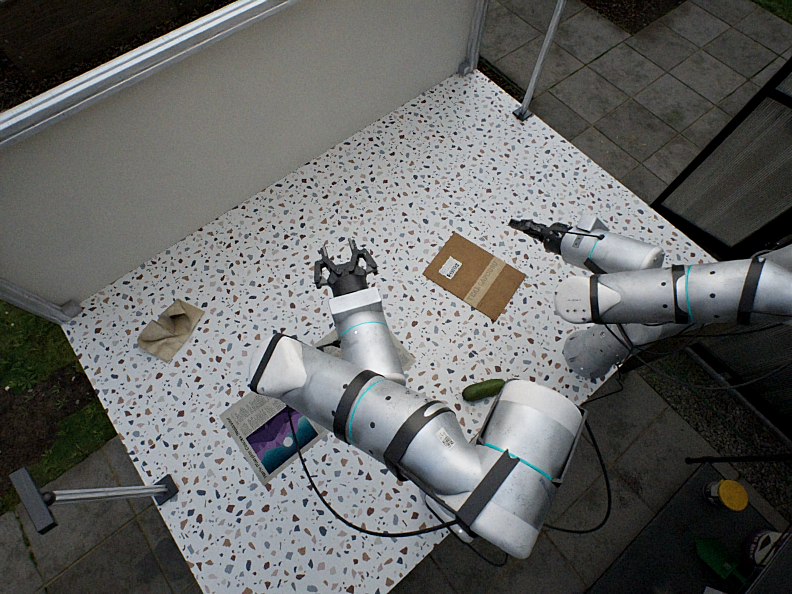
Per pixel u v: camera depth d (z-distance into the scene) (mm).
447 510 464
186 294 1398
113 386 1278
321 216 1519
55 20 2792
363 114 1619
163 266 1439
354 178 1586
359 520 1138
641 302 746
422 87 1733
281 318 1366
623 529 1877
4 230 1051
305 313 1373
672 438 2030
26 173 988
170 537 1863
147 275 1426
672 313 718
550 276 1426
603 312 796
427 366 1304
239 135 1313
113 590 1782
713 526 1740
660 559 1693
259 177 1505
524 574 1810
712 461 1823
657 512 1791
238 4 1012
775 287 613
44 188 1041
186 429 1229
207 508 1148
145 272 1430
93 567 1815
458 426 523
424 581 1799
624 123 2822
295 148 1516
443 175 1592
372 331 736
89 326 1354
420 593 1782
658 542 1717
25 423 2053
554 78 2987
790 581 1124
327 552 1108
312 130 1505
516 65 3037
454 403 1260
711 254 2429
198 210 1431
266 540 1118
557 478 455
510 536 418
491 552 1842
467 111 1720
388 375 688
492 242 1478
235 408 1253
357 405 546
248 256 1455
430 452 481
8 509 1903
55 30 2833
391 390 550
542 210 1531
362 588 1076
